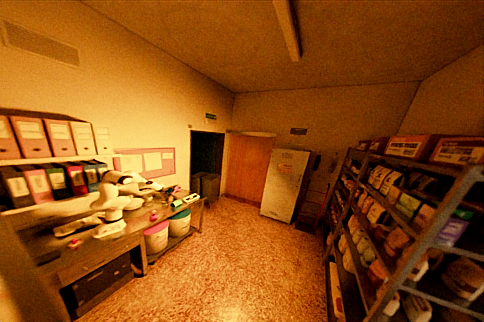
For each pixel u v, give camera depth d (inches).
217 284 60.45
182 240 83.39
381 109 83.25
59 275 36.30
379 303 27.42
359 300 42.56
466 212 25.04
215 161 135.54
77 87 46.69
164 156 79.65
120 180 43.86
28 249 40.16
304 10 40.01
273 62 68.34
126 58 55.37
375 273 35.34
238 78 90.50
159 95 69.47
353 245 49.36
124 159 63.15
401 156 41.88
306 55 60.70
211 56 67.52
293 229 102.33
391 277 26.34
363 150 78.31
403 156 41.13
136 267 64.96
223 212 117.31
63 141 40.03
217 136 128.04
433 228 21.58
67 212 52.22
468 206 29.17
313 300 57.32
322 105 95.53
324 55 59.69
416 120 68.71
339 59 61.63
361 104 86.66
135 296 53.73
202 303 53.25
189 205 72.17
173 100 76.31
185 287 58.26
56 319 9.78
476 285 22.57
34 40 38.11
